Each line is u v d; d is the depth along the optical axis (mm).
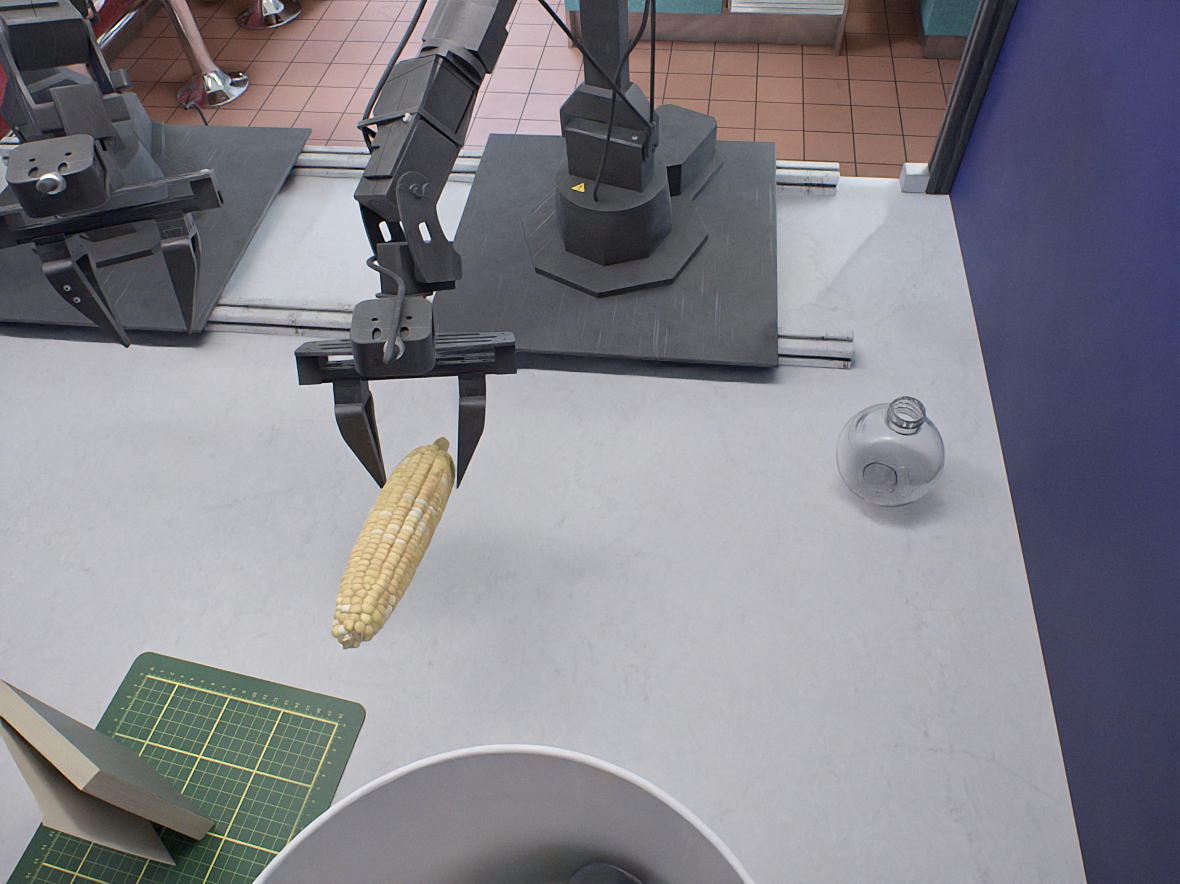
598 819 440
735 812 619
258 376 904
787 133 2558
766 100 2671
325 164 1097
